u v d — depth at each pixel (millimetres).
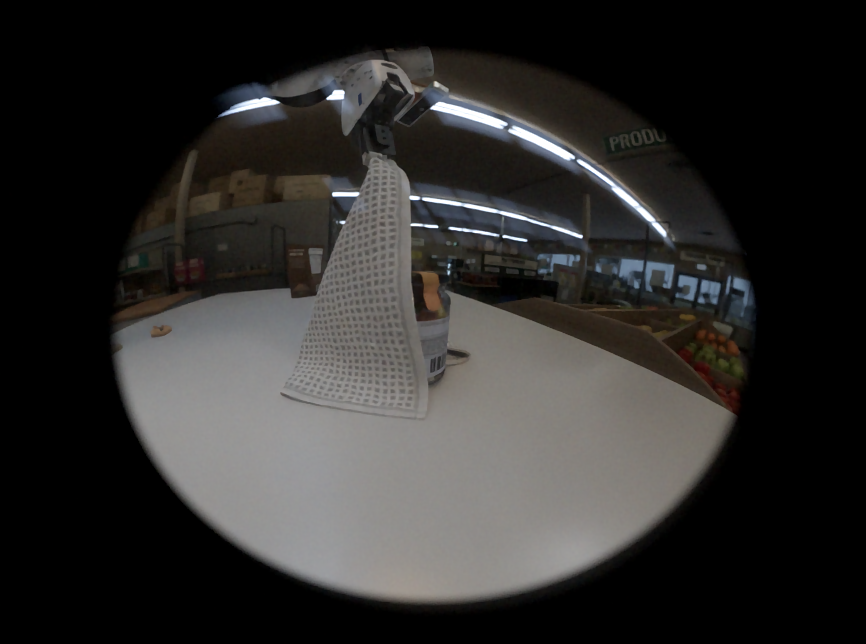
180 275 1287
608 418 147
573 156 1847
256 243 1952
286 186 1830
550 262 10109
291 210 1960
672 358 274
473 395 198
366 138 137
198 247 1627
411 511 80
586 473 95
